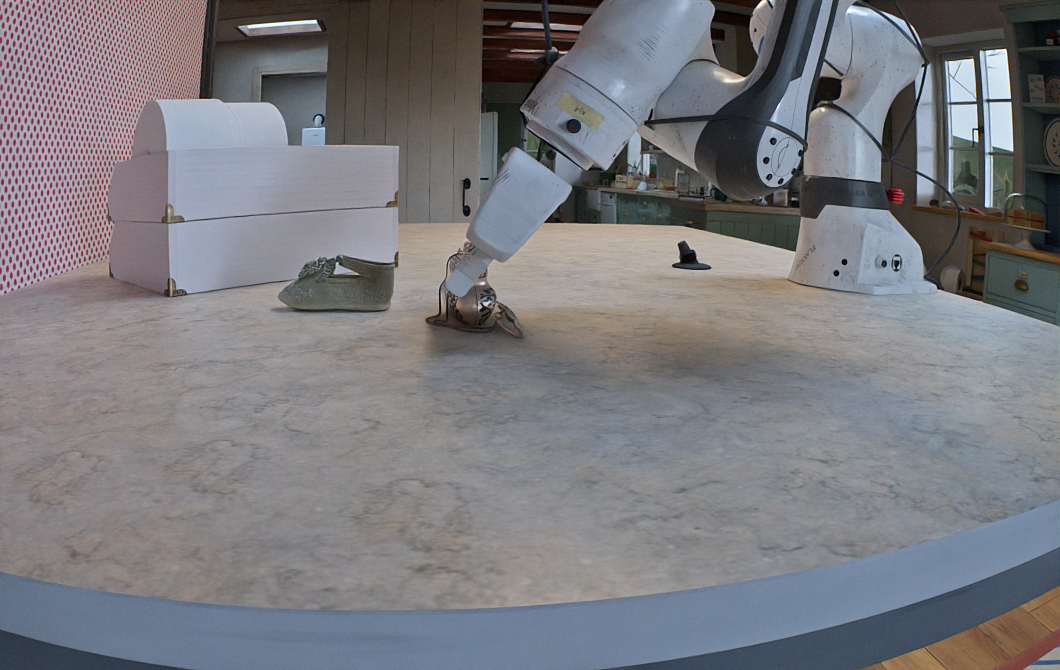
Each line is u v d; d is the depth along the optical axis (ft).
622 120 1.832
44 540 0.677
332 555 0.749
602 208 29.123
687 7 1.748
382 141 12.281
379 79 12.088
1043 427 1.090
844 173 2.740
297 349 1.675
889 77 2.635
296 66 20.233
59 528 0.714
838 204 2.764
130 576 0.645
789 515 0.848
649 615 0.693
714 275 3.117
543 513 0.874
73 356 1.532
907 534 0.765
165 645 0.627
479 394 1.361
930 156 12.549
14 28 2.266
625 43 1.756
